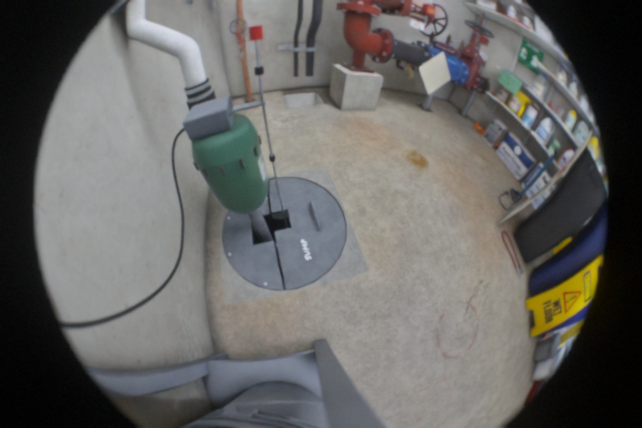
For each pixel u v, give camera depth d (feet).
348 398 0.289
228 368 0.824
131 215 0.700
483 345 1.110
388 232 2.044
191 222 1.569
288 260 1.802
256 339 1.306
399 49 2.703
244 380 0.788
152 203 0.957
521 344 0.835
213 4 1.445
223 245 1.838
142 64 0.580
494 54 2.465
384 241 1.975
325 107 3.761
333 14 2.739
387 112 3.912
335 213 2.163
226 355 1.134
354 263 1.816
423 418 0.669
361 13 1.943
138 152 0.793
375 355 1.263
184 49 0.581
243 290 1.571
